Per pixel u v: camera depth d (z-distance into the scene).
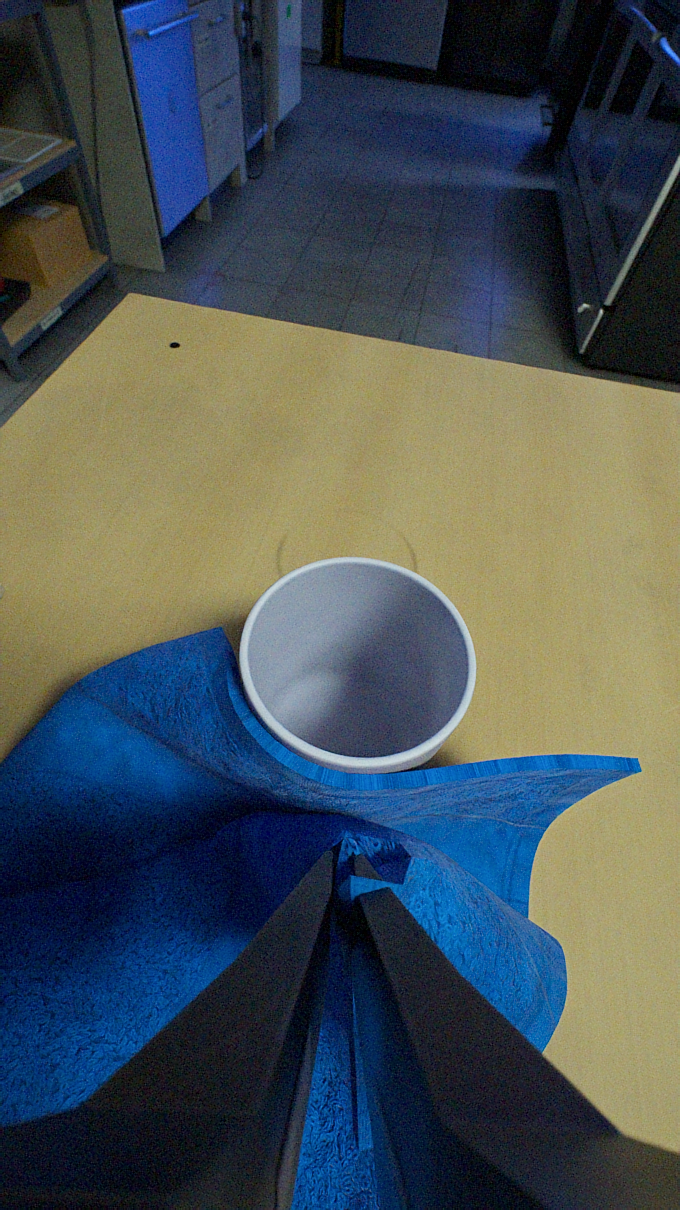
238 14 2.368
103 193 2.037
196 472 0.305
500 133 3.943
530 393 0.382
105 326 0.387
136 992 0.150
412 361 0.394
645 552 0.296
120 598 0.250
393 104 4.184
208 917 0.167
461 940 0.102
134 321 0.395
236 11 2.361
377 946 0.068
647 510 0.317
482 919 0.114
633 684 0.245
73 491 0.288
